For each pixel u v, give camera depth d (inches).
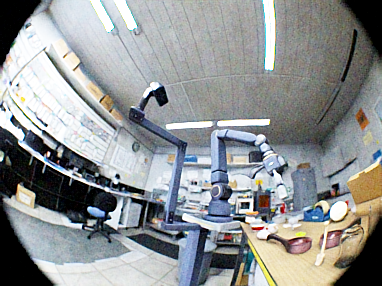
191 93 76.13
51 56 22.96
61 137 39.39
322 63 30.14
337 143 59.40
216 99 77.45
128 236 56.98
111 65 57.48
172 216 14.27
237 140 21.03
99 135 76.95
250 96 69.46
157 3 27.22
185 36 43.29
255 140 16.77
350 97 30.73
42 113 28.06
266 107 74.10
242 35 38.18
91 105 69.18
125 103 91.27
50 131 31.75
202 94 75.53
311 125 75.29
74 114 54.12
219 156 22.87
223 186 18.60
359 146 26.28
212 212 16.64
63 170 39.41
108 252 27.56
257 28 32.74
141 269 25.16
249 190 99.20
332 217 6.77
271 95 64.28
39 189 20.96
